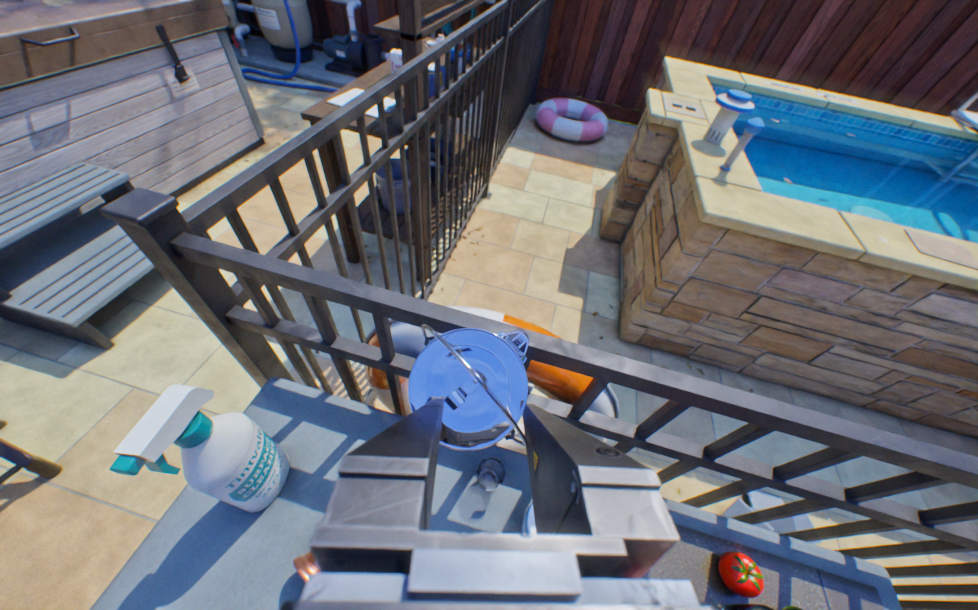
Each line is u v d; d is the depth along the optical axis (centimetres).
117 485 131.7
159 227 46.4
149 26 194.7
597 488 10.4
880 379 176.7
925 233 143.6
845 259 136.8
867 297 146.2
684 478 158.6
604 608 7.8
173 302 186.0
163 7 198.7
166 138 221.2
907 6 304.5
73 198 163.3
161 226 46.6
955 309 139.5
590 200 301.1
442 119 165.3
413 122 117.2
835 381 185.6
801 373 187.9
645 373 43.5
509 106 283.4
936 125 250.7
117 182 176.4
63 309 150.3
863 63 337.1
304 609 7.2
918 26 311.4
